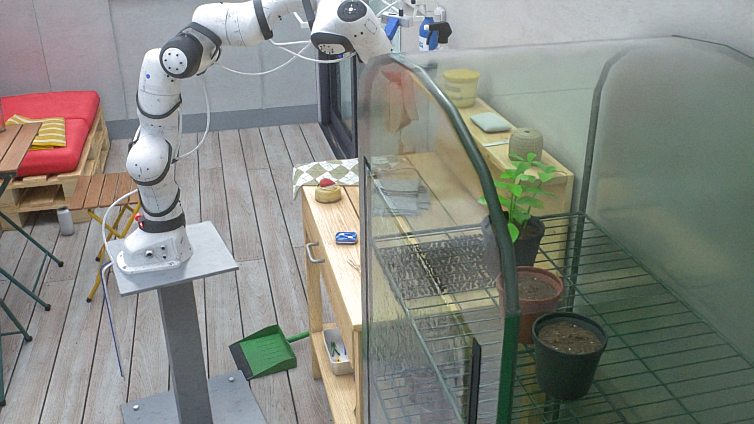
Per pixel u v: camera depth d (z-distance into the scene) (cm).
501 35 191.1
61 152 378.7
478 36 207.2
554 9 160.8
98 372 279.0
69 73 486.1
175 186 209.2
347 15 172.3
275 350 290.4
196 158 478.2
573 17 152.9
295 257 359.1
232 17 181.5
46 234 382.3
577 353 95.4
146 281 206.8
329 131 521.5
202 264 215.3
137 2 477.6
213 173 455.2
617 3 136.2
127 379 275.1
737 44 106.5
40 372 279.1
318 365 272.2
